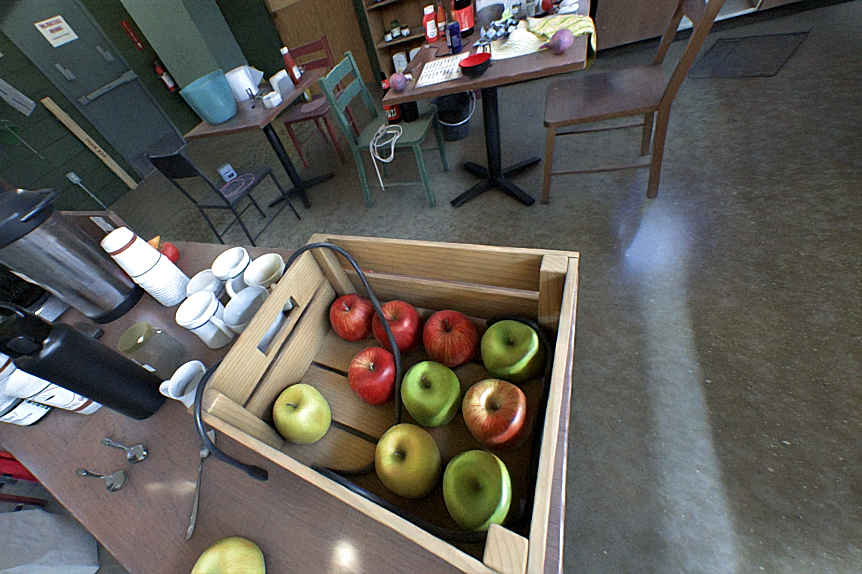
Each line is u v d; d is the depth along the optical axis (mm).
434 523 368
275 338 492
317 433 452
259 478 438
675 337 1161
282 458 312
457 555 227
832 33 1923
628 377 1126
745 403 995
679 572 833
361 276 521
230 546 375
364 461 434
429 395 398
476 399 377
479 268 427
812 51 1881
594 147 1951
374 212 2244
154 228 3313
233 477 491
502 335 421
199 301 684
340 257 547
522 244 1652
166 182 4153
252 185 2101
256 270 687
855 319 1052
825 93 1662
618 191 1673
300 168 3097
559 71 1176
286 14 3799
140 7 3865
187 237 2932
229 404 397
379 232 2085
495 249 394
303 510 431
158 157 1840
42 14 3658
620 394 1101
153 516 492
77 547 1270
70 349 499
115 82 4169
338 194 2555
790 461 898
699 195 1506
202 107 2053
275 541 418
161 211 3555
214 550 373
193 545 447
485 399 378
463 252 417
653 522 895
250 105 2230
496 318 480
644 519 903
